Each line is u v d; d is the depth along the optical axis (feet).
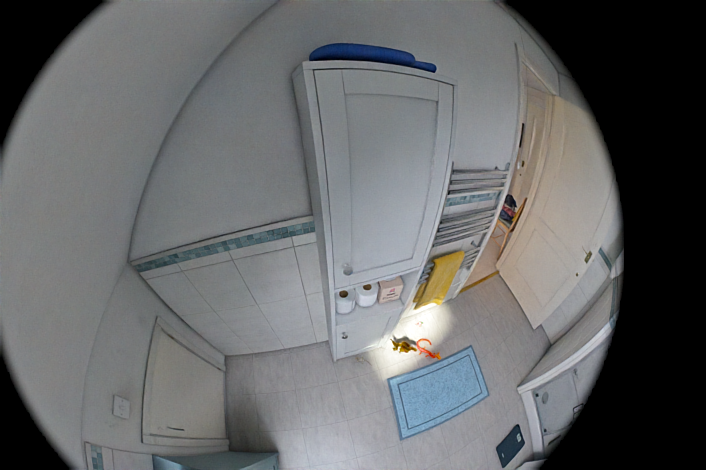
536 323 2.955
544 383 1.300
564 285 1.935
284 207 2.259
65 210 0.454
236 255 2.566
